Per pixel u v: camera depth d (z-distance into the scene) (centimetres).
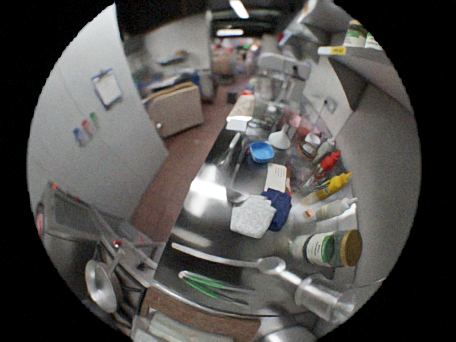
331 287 8.4
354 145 28.2
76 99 24.5
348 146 32.3
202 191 40.0
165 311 12.0
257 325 9.5
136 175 114.7
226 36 495.0
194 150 174.7
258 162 45.6
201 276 22.8
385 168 11.1
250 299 17.4
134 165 109.1
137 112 92.7
